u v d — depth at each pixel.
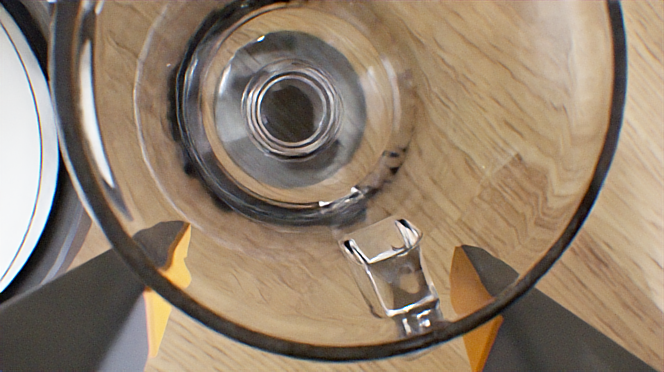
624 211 0.238
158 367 0.213
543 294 0.083
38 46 0.176
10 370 0.055
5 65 0.150
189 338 0.213
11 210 0.151
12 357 0.057
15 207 0.153
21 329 0.061
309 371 0.223
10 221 0.152
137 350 0.071
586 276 0.239
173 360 0.213
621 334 0.245
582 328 0.075
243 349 0.217
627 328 0.245
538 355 0.068
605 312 0.243
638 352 0.248
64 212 0.181
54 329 0.062
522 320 0.075
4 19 0.163
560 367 0.066
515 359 0.071
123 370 0.065
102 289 0.071
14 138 0.148
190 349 0.214
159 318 0.078
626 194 0.237
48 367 0.056
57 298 0.068
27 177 0.157
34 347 0.059
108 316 0.065
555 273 0.236
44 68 0.180
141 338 0.073
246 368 0.218
